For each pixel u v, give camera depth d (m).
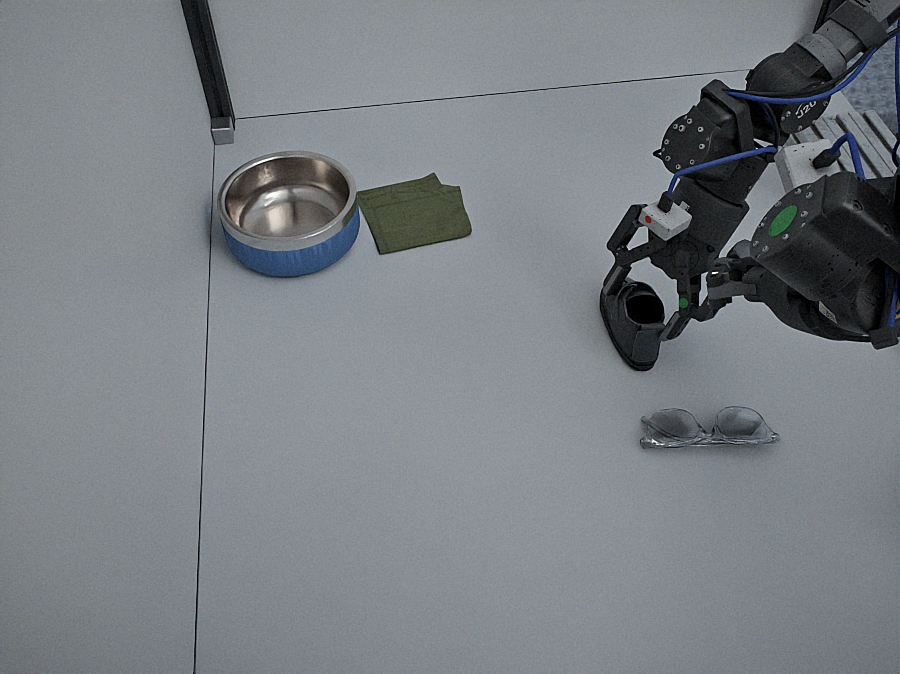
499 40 1.270
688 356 1.002
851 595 0.815
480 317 1.043
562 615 0.805
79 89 0.646
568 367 0.993
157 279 0.817
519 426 0.941
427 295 1.067
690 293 0.922
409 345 1.016
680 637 0.791
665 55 1.331
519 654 0.782
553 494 0.887
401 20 1.223
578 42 1.292
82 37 0.670
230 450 0.925
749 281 0.658
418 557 0.844
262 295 1.069
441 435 0.935
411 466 0.910
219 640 0.793
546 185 1.198
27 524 0.462
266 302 1.062
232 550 0.850
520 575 0.831
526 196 1.183
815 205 0.527
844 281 0.536
